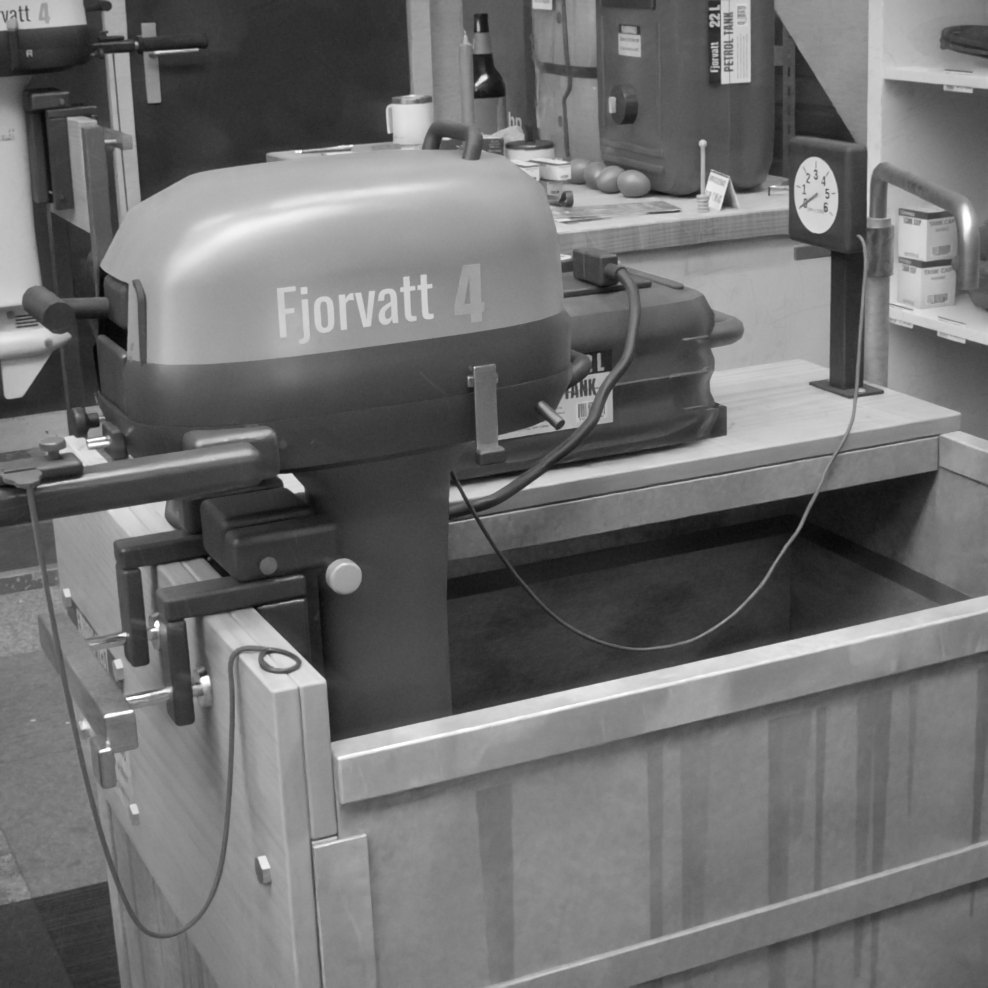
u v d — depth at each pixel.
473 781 1.323
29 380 4.135
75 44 3.897
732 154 2.935
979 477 1.945
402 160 1.401
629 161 3.053
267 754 1.273
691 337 1.871
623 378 1.842
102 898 2.685
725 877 1.445
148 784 1.671
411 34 5.313
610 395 1.840
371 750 1.275
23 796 3.020
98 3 3.991
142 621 1.498
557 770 1.351
